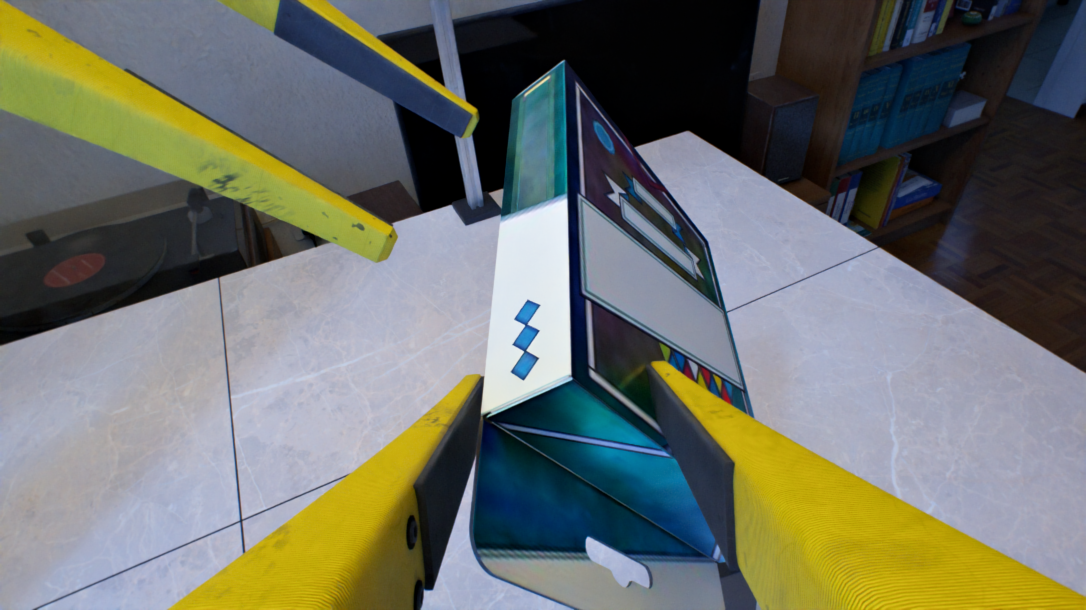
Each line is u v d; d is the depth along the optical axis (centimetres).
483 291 76.5
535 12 114.7
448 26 72.6
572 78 18.0
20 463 61.3
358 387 65.7
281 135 132.9
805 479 6.0
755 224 83.1
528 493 11.1
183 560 51.9
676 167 96.6
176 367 70.2
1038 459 53.1
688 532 14.7
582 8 118.3
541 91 17.9
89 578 51.3
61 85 11.3
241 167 12.3
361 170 145.5
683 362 14.9
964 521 49.3
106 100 11.5
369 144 142.6
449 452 8.5
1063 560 46.4
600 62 126.9
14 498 58.1
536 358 10.9
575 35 121.0
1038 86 306.6
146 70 115.4
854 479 5.9
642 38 127.9
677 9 127.5
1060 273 199.7
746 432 7.6
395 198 124.9
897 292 70.6
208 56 118.4
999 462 53.1
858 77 157.5
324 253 85.7
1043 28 365.4
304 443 60.5
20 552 53.7
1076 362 171.2
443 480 8.0
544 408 10.7
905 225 211.6
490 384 11.4
